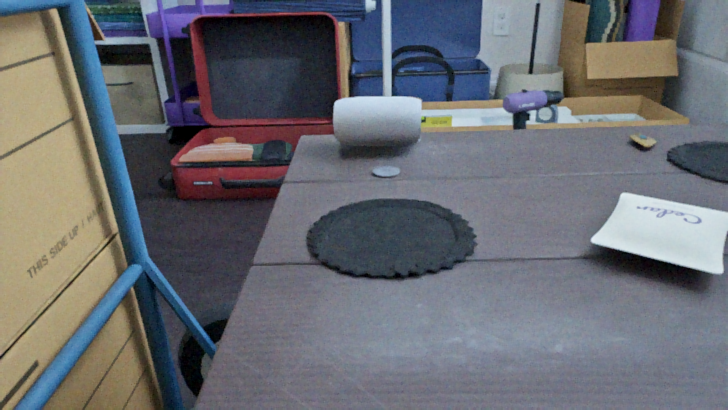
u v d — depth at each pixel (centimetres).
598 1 198.1
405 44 229.1
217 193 153.5
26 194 47.5
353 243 36.4
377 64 231.1
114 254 62.4
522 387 24.2
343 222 39.3
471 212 40.7
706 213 35.3
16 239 46.0
